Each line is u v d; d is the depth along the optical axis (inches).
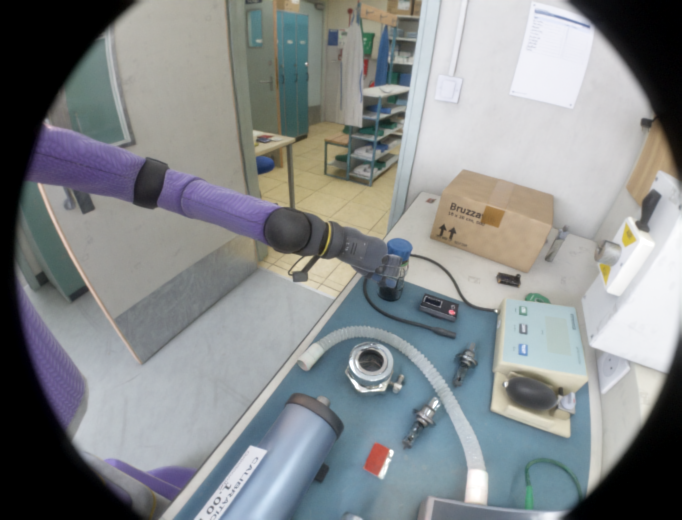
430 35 35.95
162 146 45.88
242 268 75.94
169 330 59.92
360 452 16.28
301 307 71.89
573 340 20.13
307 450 13.27
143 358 55.47
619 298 15.98
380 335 23.23
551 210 30.04
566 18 27.90
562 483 14.67
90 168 14.58
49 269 58.78
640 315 15.07
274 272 81.58
